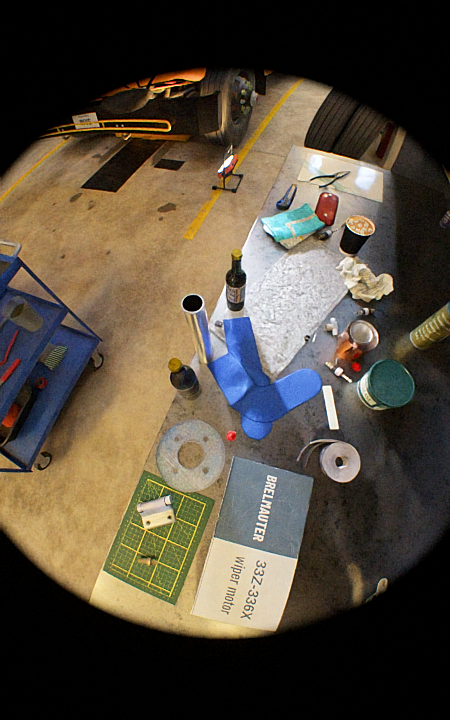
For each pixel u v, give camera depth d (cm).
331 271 76.0
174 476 54.3
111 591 44.9
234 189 220.7
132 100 93.9
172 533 49.9
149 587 45.5
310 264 77.1
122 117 173.9
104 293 180.6
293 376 63.2
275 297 72.5
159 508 50.5
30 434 122.8
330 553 47.8
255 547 41.7
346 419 59.0
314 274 75.6
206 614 37.0
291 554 41.0
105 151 266.0
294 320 69.4
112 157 258.6
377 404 55.7
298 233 79.0
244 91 198.5
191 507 52.0
